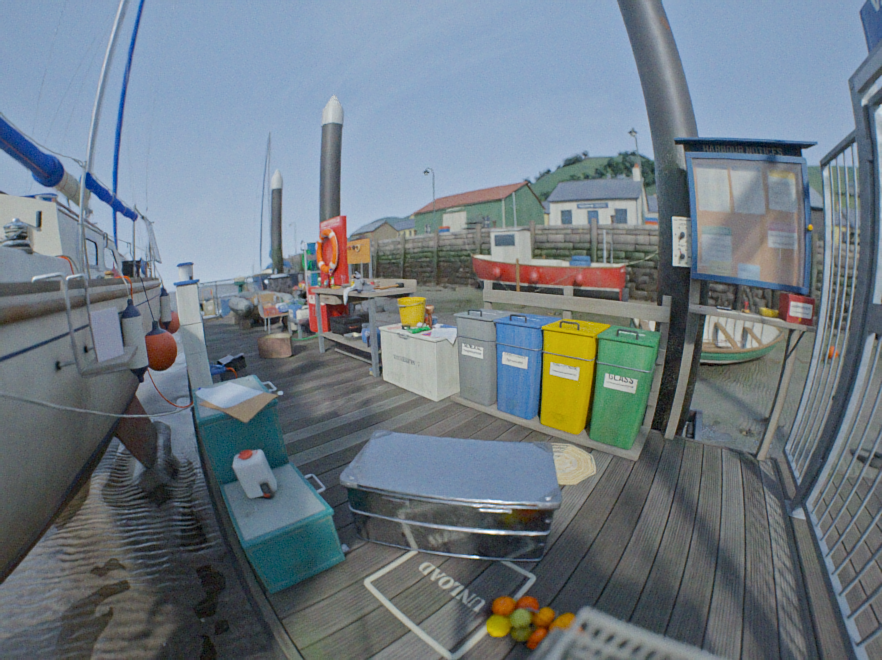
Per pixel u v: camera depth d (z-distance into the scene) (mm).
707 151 1206
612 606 707
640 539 984
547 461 1157
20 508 306
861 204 444
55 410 527
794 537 605
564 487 1441
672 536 937
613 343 1604
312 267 5051
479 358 2347
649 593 707
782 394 1085
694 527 938
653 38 1266
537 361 2019
